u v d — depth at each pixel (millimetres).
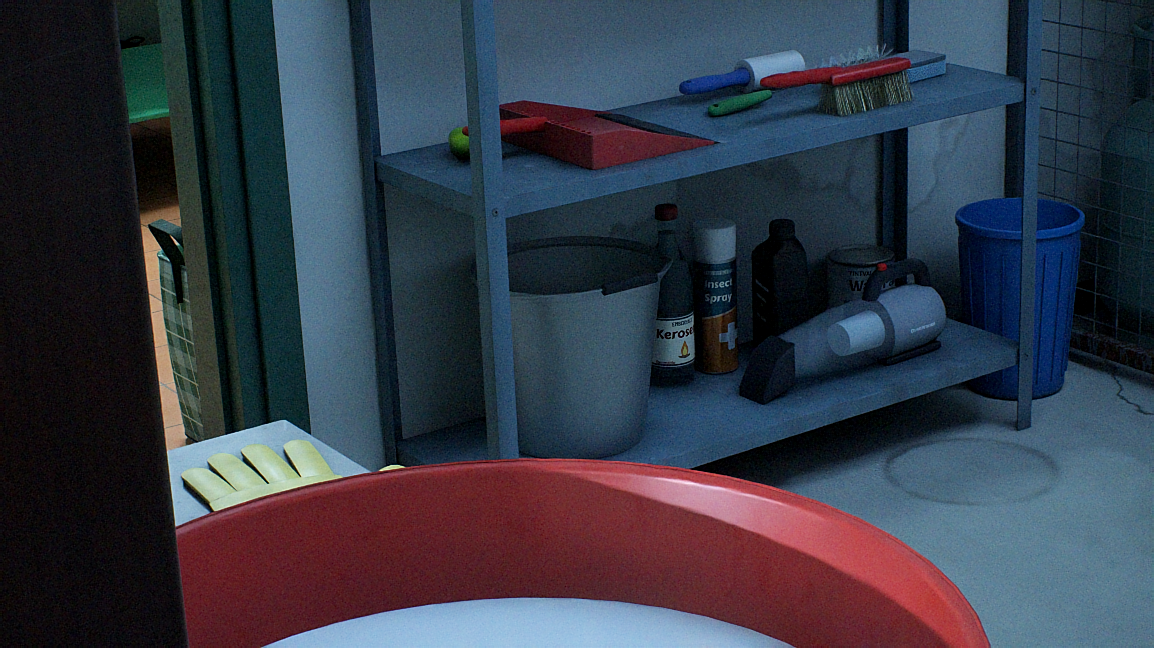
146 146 5478
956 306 3714
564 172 2818
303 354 2962
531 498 1026
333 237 2959
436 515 1025
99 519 376
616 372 2938
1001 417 3444
